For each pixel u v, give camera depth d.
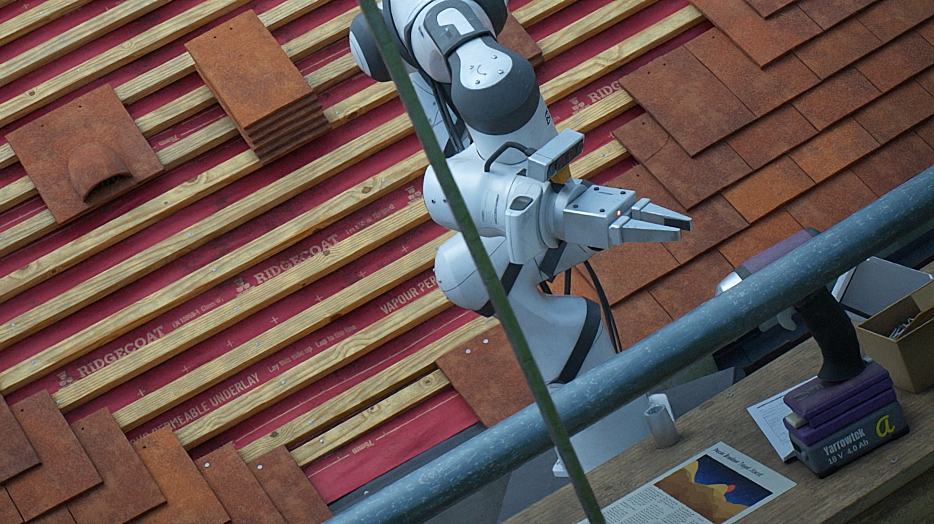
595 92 4.762
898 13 4.719
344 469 4.245
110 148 4.725
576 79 4.754
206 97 4.823
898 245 4.481
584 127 4.677
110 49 4.932
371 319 4.477
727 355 4.367
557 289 4.410
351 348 4.399
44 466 4.257
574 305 3.080
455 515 4.221
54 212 4.661
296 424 4.304
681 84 4.685
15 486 4.235
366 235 4.562
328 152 4.734
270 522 4.130
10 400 4.429
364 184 4.641
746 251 4.390
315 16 4.967
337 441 4.276
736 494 2.532
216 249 4.608
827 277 2.272
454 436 4.262
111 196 4.674
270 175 4.722
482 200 2.636
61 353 4.457
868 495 2.391
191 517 4.151
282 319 4.488
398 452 4.255
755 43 4.712
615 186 4.558
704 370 4.362
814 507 2.414
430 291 4.493
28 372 4.436
